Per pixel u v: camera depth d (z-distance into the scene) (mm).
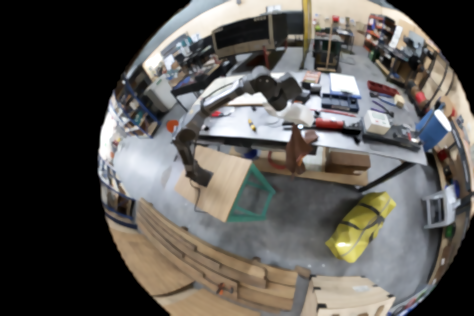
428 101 1420
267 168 1338
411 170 1363
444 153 1070
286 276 916
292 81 296
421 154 514
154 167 1713
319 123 588
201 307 549
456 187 742
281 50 3463
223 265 937
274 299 808
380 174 1389
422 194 1194
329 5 2422
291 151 613
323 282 806
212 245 1082
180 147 345
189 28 3054
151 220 1085
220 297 860
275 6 2812
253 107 691
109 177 1024
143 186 1552
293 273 926
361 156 1051
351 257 788
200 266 916
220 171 625
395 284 760
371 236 809
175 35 3045
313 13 3032
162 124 2286
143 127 2044
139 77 1310
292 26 2775
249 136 630
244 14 3165
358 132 567
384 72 2655
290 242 1160
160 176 1611
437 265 506
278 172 1309
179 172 1610
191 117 273
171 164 1694
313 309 515
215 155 672
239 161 642
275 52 3391
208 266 923
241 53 2365
